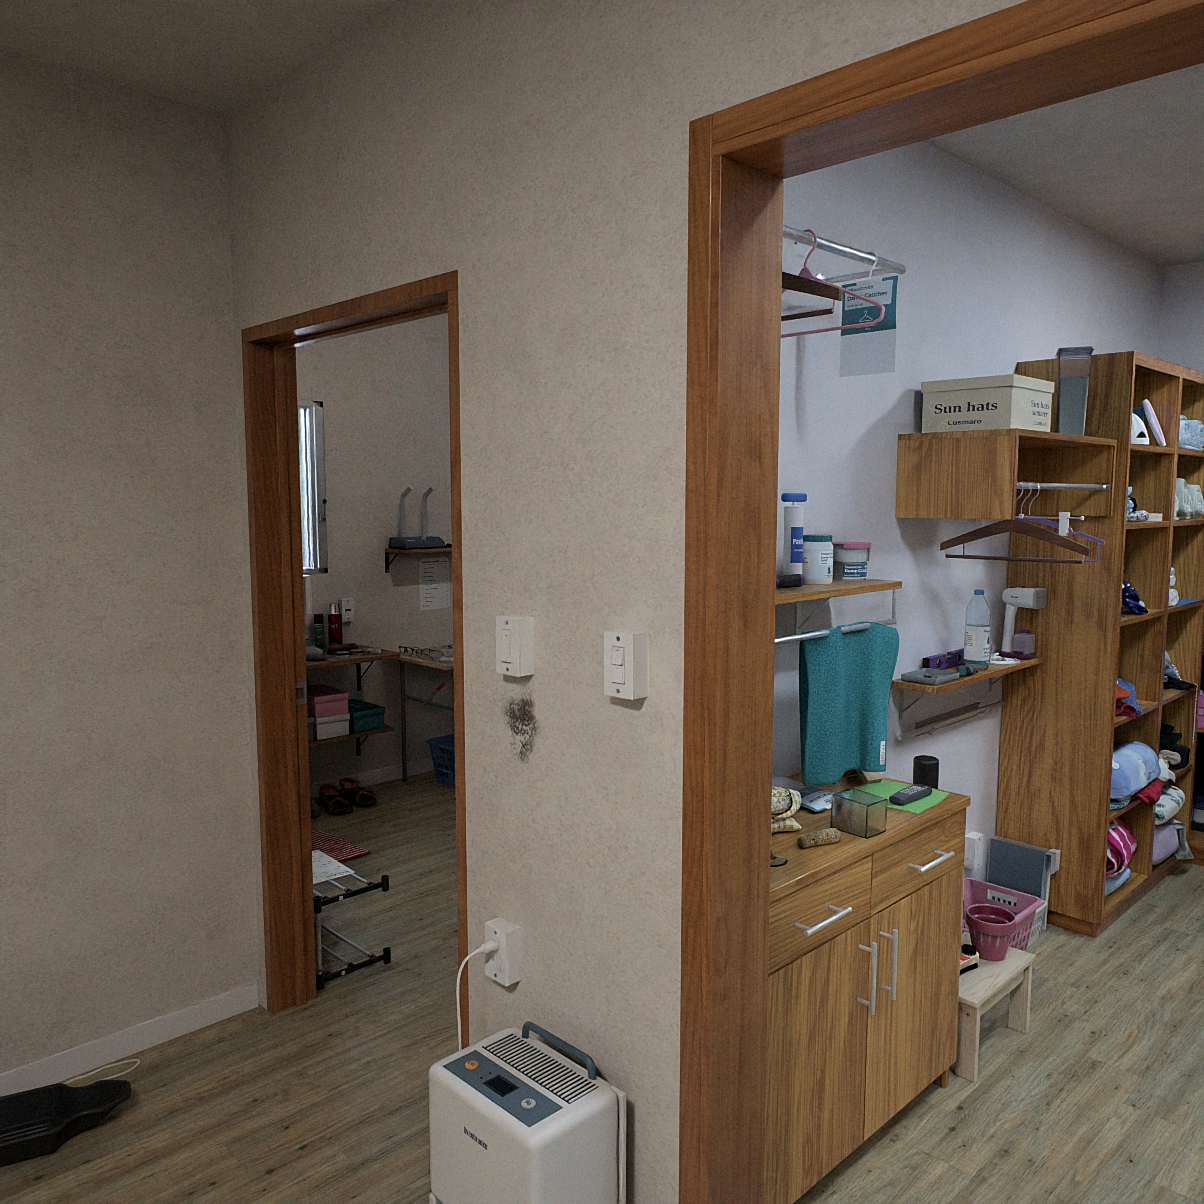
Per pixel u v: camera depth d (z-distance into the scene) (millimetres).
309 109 2483
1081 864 3572
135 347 2692
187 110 2740
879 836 2269
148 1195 2255
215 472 2873
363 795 5206
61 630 2616
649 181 1694
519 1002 2134
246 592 2953
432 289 2167
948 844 2515
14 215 2466
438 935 3593
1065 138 2999
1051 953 3453
